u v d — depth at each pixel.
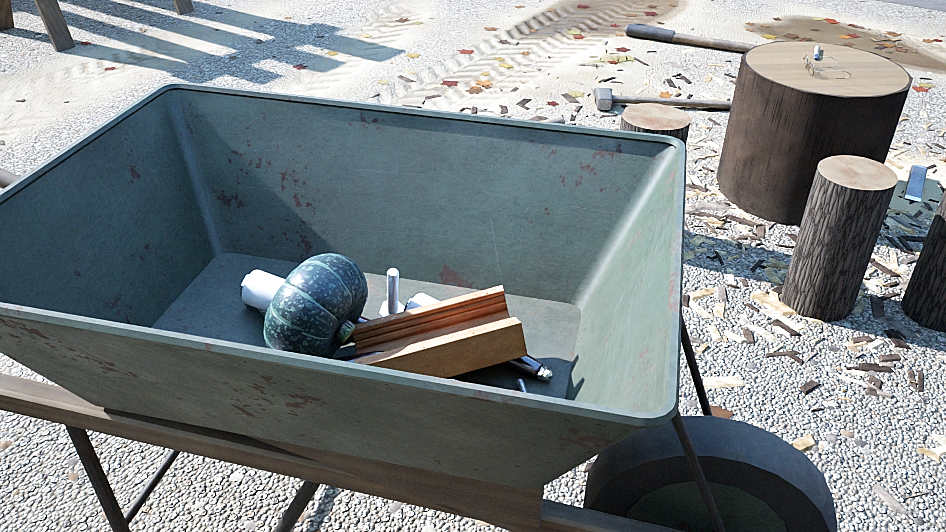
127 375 1.018
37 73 3.386
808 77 2.334
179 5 4.066
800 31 4.040
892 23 4.178
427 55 3.653
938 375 1.901
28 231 1.154
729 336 2.005
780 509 1.207
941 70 3.612
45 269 1.166
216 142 1.481
